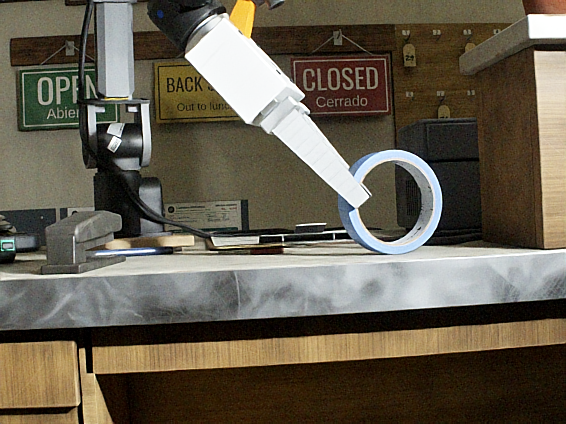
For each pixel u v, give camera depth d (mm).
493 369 934
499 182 794
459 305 670
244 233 1136
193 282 655
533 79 691
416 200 1069
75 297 648
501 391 935
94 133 1037
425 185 754
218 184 2303
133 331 682
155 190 1074
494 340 704
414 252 745
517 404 936
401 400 926
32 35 2265
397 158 735
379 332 697
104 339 680
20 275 677
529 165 713
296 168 2318
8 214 2258
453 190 1039
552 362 939
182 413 909
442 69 2331
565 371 940
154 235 1054
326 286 663
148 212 1053
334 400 921
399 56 2322
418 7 2343
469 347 702
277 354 690
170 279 654
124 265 747
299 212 2319
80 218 714
